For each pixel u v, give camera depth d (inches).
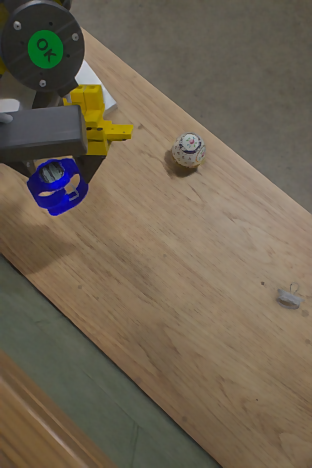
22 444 6.19
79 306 27.69
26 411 6.27
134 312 27.47
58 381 17.19
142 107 30.02
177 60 67.50
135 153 29.43
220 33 68.05
